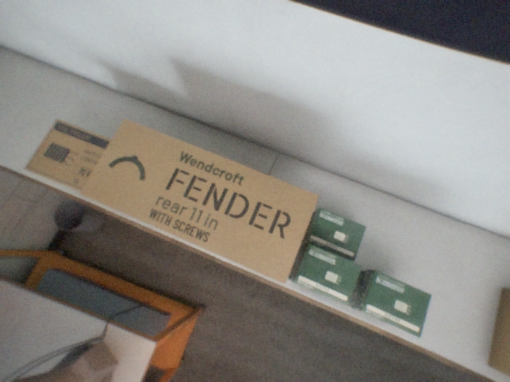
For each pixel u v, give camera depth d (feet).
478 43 0.783
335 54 1.022
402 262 1.896
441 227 1.948
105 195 1.306
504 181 1.342
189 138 2.154
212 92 1.664
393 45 0.895
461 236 1.931
